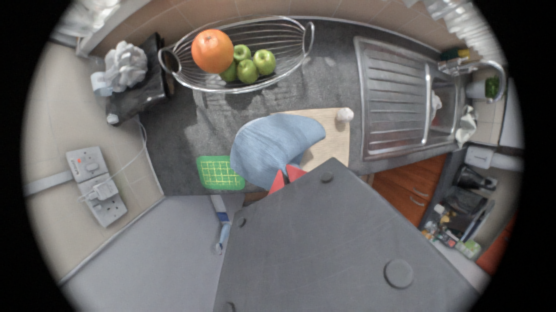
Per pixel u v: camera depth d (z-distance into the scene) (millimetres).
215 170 378
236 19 235
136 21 125
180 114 326
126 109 202
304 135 175
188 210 562
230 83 307
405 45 247
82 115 131
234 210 1025
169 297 255
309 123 202
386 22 205
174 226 436
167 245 363
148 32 172
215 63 184
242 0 177
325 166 56
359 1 162
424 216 559
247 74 246
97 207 144
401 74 290
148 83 197
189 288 368
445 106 355
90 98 146
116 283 125
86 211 125
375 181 1214
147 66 189
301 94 318
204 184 393
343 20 241
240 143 197
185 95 310
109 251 150
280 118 224
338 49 275
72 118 107
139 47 165
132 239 232
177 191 407
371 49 272
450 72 225
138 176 311
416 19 148
